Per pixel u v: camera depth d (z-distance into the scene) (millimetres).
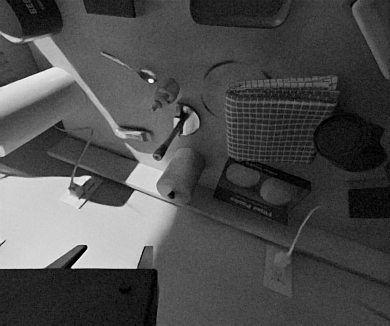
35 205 547
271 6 284
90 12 352
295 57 320
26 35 361
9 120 389
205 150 523
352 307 482
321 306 473
